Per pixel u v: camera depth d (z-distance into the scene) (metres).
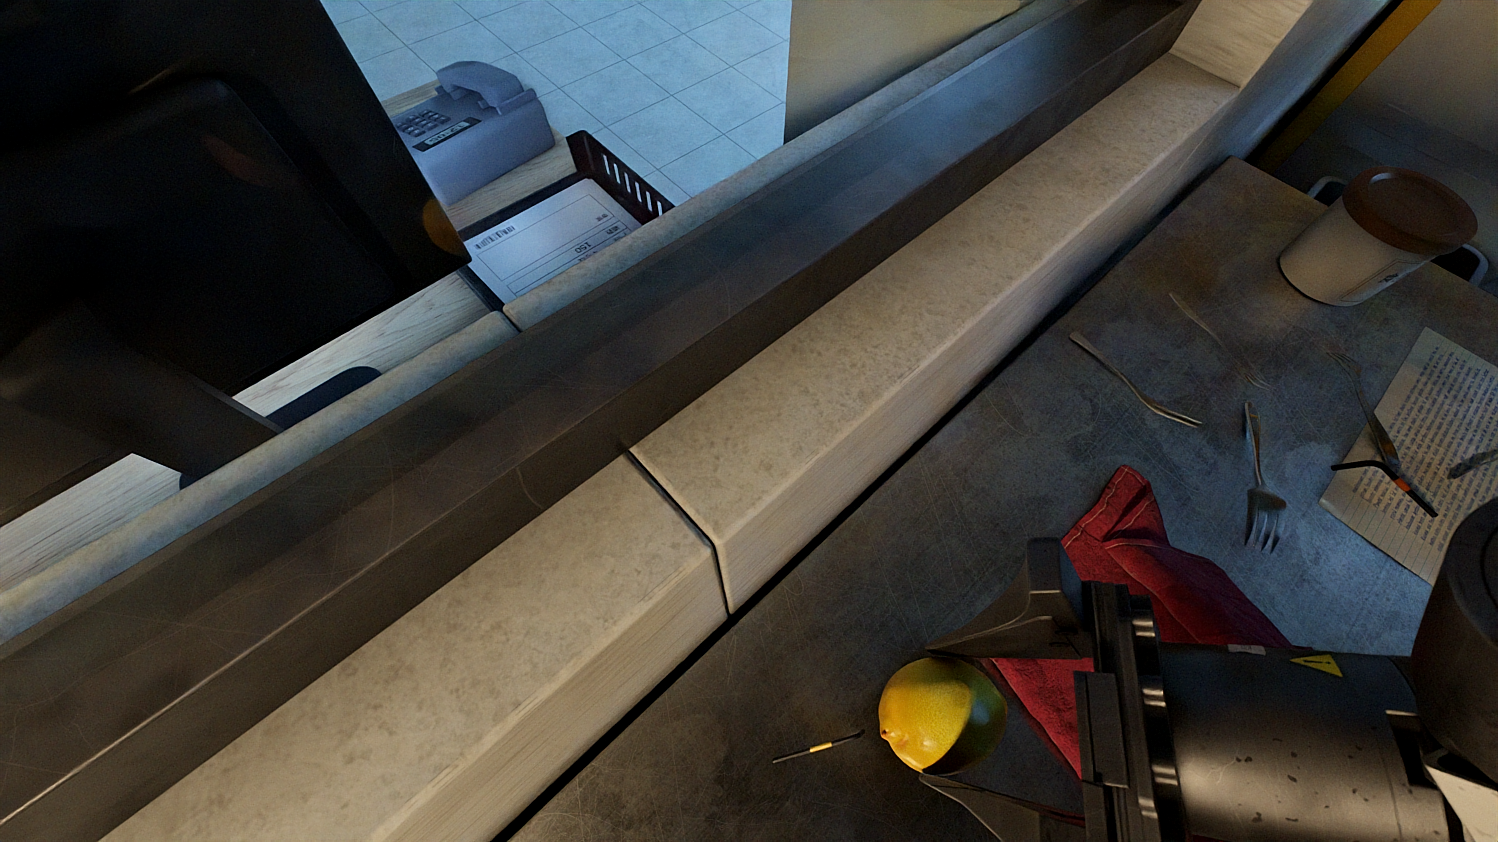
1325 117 1.207
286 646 0.206
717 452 0.293
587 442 0.257
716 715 0.412
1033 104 0.365
